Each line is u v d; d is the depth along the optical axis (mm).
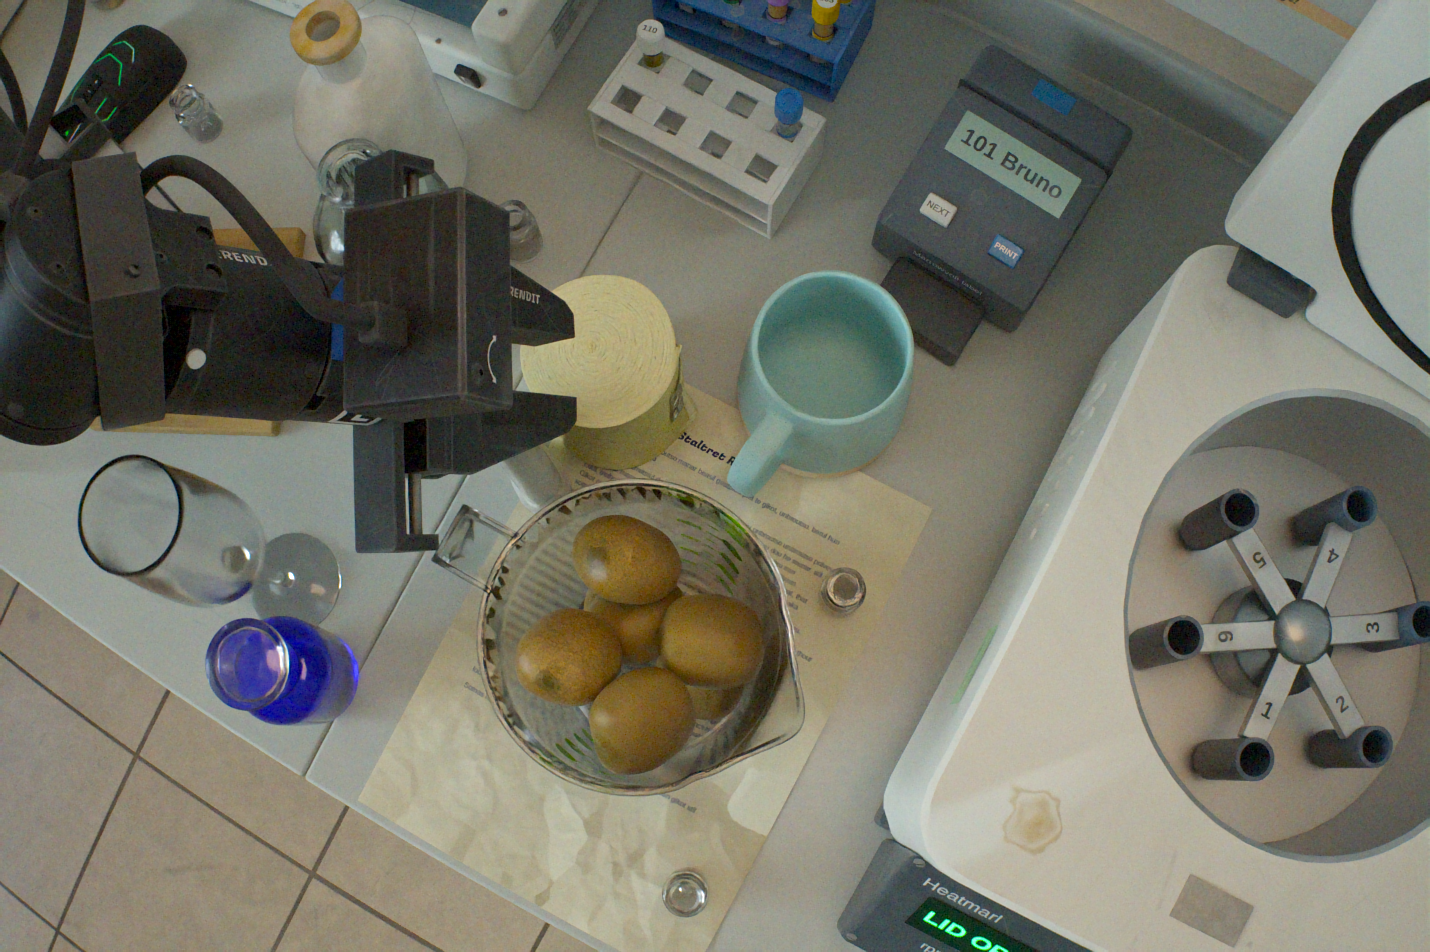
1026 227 678
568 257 743
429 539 456
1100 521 531
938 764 516
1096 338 723
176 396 381
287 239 738
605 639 573
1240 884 495
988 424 714
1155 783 506
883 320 668
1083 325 725
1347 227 469
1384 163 428
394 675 692
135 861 1539
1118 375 588
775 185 696
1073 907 496
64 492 721
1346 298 511
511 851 669
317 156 612
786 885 662
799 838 667
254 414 411
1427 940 483
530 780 677
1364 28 388
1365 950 484
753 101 762
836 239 741
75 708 1587
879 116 758
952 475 708
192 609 703
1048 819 505
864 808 670
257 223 338
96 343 339
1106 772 508
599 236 745
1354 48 393
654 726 547
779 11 709
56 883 1532
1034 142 674
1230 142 737
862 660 687
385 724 686
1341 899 491
